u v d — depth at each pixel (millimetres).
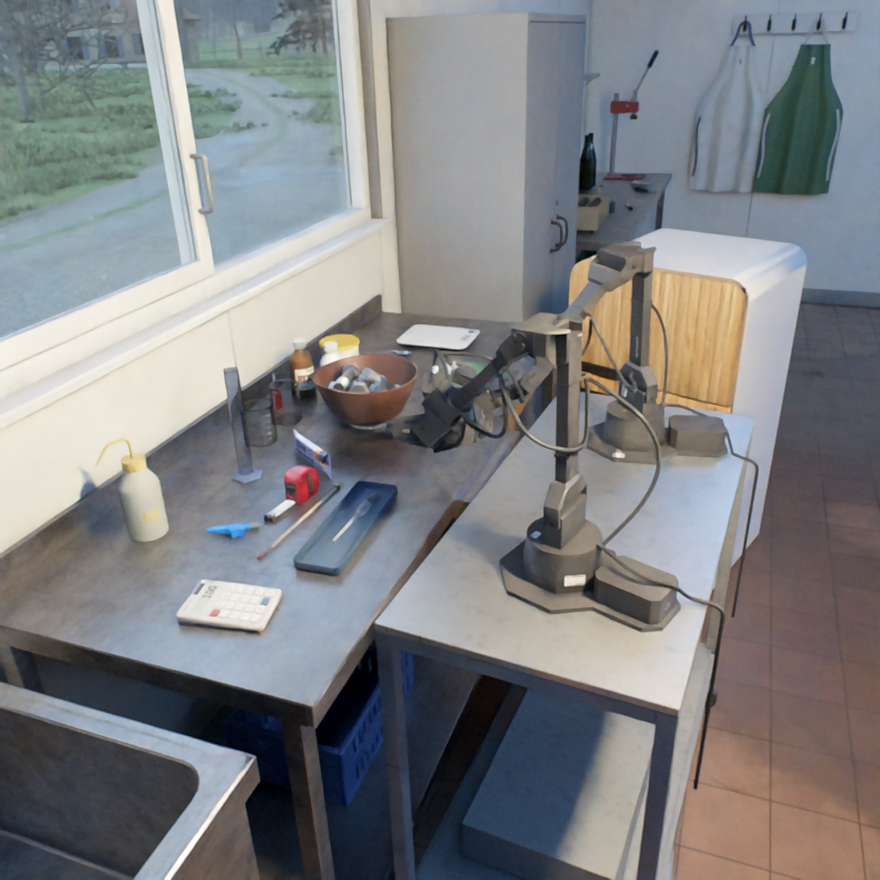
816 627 2591
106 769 1126
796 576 2833
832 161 5178
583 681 1149
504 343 1197
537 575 1325
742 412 2490
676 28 5172
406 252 2829
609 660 1185
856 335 4994
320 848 1312
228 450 1853
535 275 2889
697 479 1651
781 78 5095
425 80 2550
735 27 5044
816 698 2319
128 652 1248
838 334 5018
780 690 2351
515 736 1816
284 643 1256
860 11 4810
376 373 1901
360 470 1750
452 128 2587
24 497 1432
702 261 2437
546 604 1291
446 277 2819
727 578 2088
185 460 1815
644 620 1243
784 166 5265
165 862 927
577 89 3135
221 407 1938
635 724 1837
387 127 2632
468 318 2858
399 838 1495
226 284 1966
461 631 1252
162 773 1083
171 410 1785
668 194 5624
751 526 2955
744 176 5365
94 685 1669
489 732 1978
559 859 1545
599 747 1781
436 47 2496
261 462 1796
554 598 1304
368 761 1890
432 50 2504
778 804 2009
